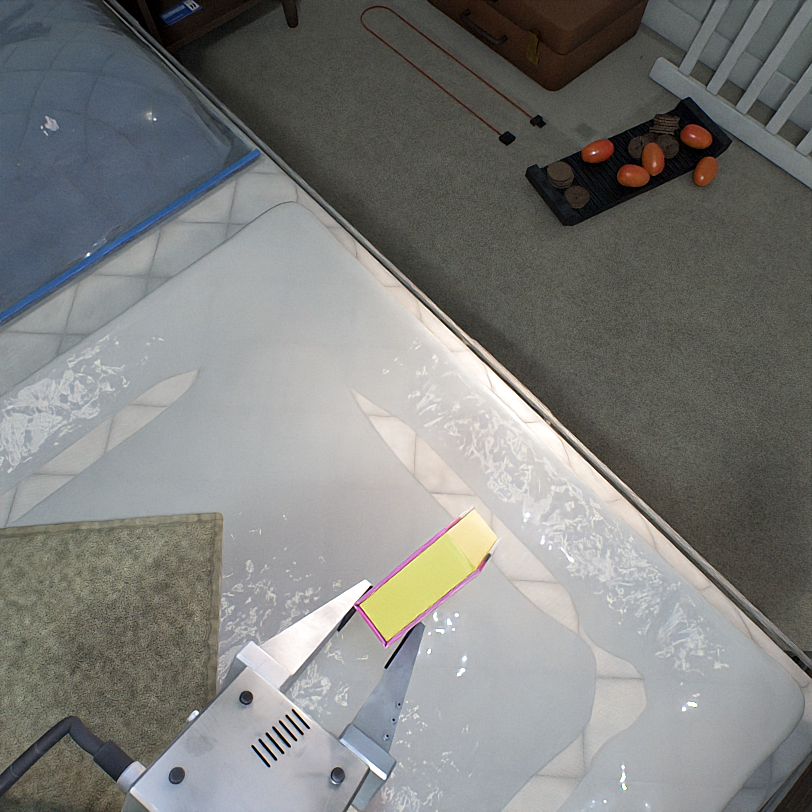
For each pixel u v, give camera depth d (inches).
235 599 25.04
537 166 57.56
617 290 54.62
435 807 22.27
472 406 28.17
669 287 54.71
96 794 21.87
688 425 49.78
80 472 27.10
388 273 31.65
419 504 26.47
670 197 58.47
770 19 57.75
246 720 10.60
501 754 22.89
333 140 61.41
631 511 26.62
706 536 46.42
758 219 57.44
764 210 57.83
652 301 54.18
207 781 9.62
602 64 65.16
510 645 24.31
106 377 28.83
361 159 60.47
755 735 23.08
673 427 49.72
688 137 58.16
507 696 23.63
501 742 23.04
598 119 62.24
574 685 23.76
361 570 25.44
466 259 55.96
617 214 57.76
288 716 10.93
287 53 66.07
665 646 24.27
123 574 25.20
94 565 25.34
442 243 56.64
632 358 52.08
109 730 23.05
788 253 55.99
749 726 23.19
